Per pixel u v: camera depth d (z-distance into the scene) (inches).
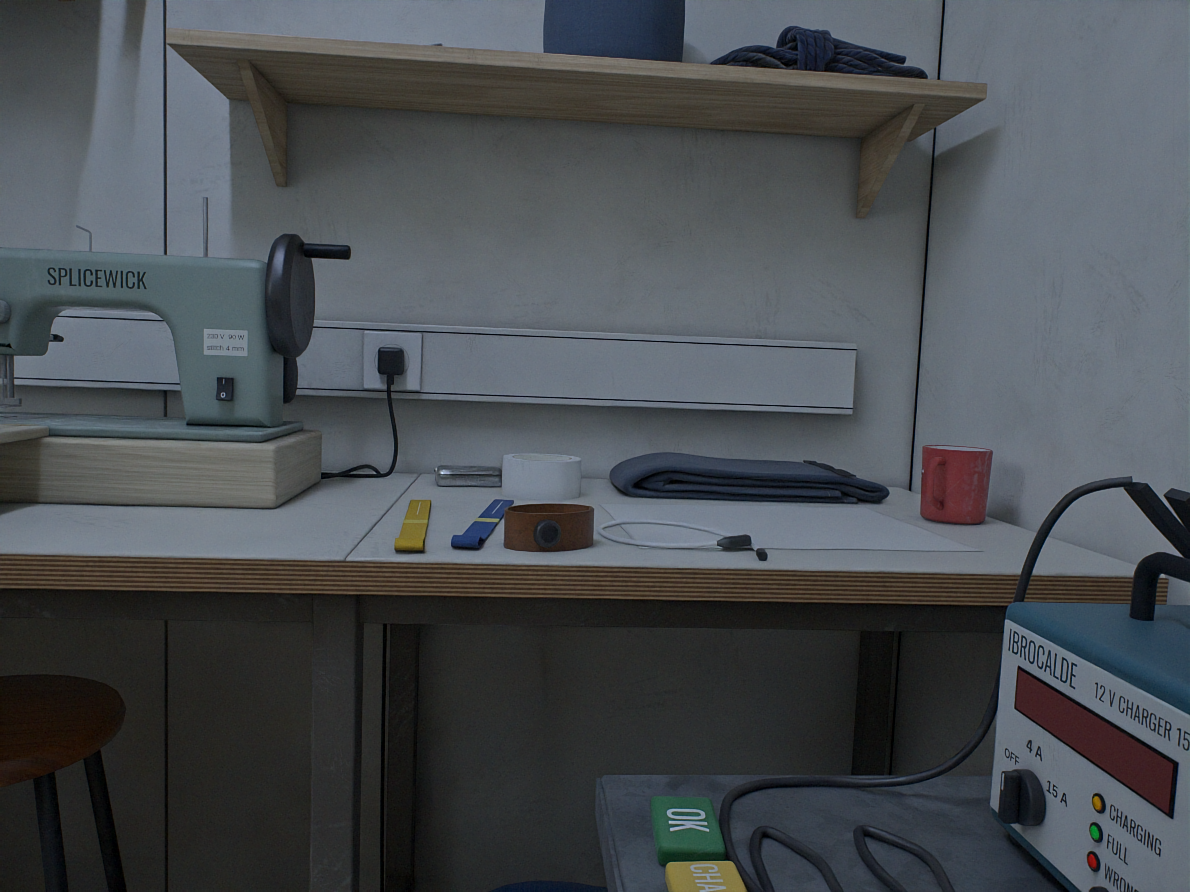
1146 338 36.79
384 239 54.34
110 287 42.09
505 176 54.59
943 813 26.37
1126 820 19.64
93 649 55.11
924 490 44.88
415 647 53.94
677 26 47.78
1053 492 42.83
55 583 30.67
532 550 33.68
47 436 40.12
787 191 56.05
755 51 48.29
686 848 22.92
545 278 55.32
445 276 54.83
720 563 32.97
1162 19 36.45
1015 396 46.37
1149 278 36.73
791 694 59.00
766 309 56.60
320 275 54.23
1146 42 37.35
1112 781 20.16
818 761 59.57
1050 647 22.64
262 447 40.25
